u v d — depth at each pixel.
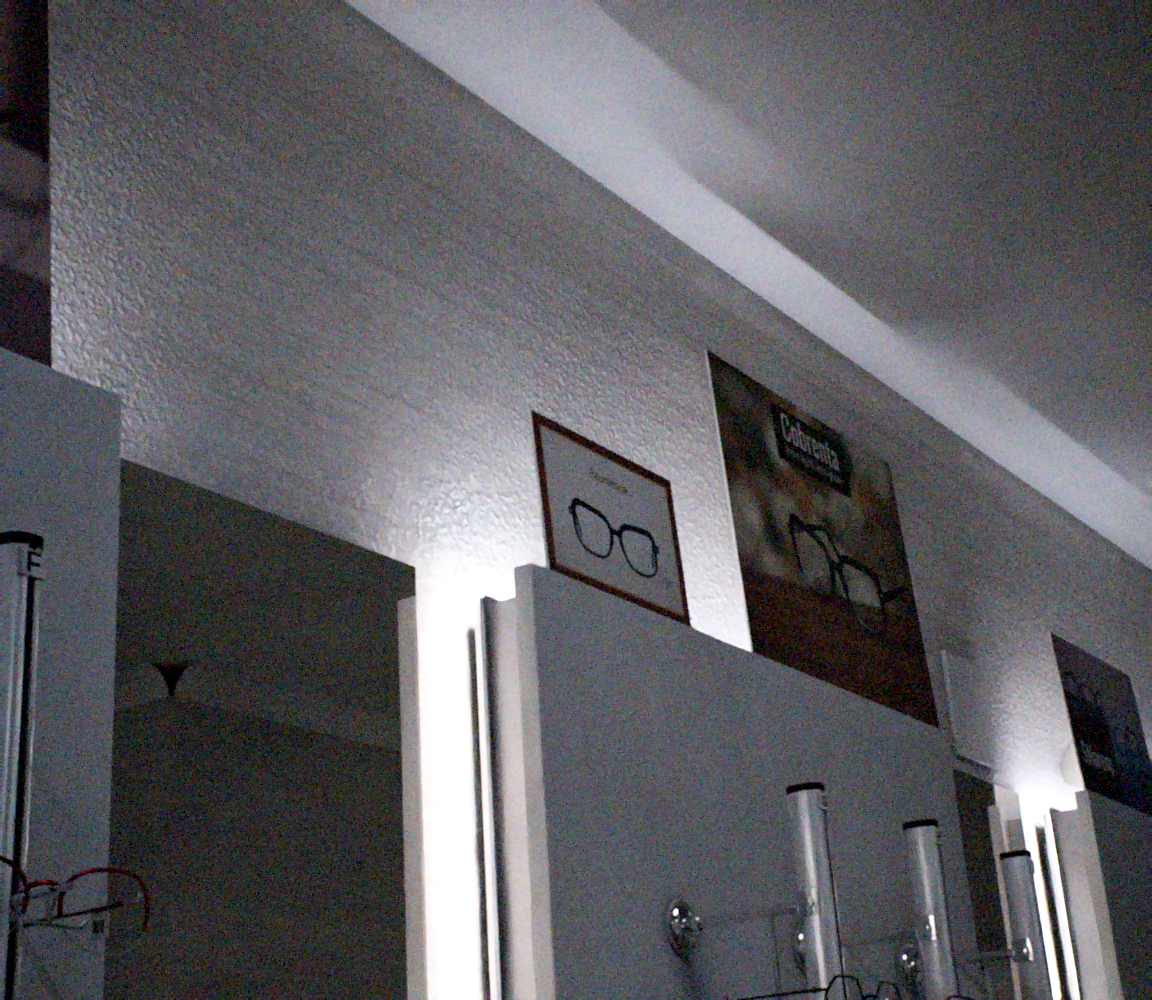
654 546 1.726
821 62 1.811
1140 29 1.797
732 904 1.656
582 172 1.963
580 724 1.528
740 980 1.634
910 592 2.209
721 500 2.035
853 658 2.016
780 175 1.999
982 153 1.985
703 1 1.710
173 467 1.345
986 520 2.701
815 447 2.109
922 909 1.676
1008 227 2.137
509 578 1.660
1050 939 2.490
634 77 1.814
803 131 1.922
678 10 1.720
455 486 1.627
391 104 1.697
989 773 2.465
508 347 1.756
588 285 1.912
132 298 1.355
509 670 1.535
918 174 2.016
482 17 1.711
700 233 2.104
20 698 0.880
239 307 1.450
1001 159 1.999
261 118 1.534
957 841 2.095
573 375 1.842
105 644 1.127
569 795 1.490
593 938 1.468
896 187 2.038
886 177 2.017
